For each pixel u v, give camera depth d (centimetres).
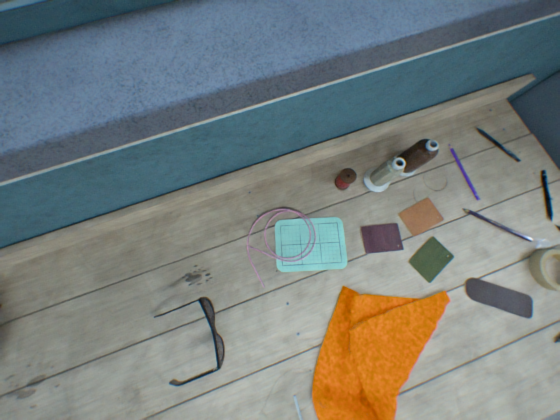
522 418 43.8
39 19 23.3
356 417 41.0
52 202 36.2
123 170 34.7
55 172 29.7
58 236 45.1
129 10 25.2
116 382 45.1
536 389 45.1
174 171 40.6
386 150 58.6
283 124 38.5
